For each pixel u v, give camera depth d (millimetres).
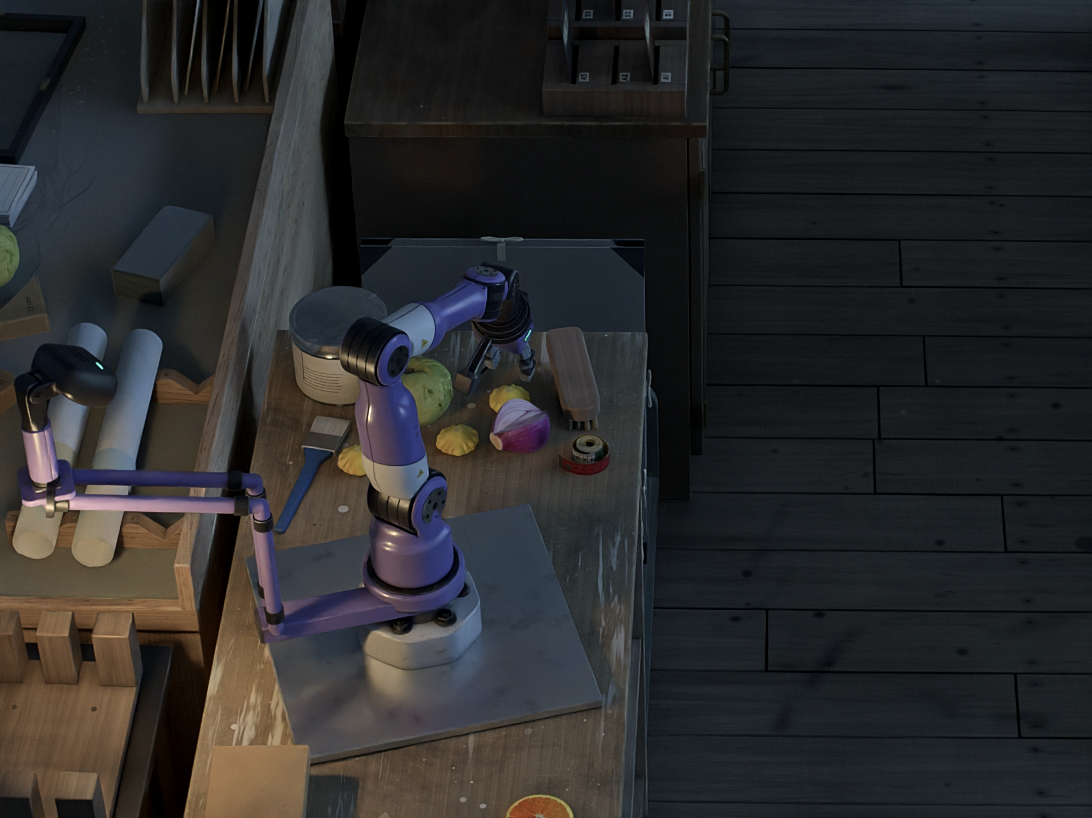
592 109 4828
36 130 4628
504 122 4836
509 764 3609
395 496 3586
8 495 4003
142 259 4293
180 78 4660
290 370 4172
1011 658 4983
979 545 5190
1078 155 6018
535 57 4970
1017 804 4744
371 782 3596
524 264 4790
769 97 6205
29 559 3908
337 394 4095
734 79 6258
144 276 4264
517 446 3986
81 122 4638
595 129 4832
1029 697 4914
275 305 4469
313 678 3709
